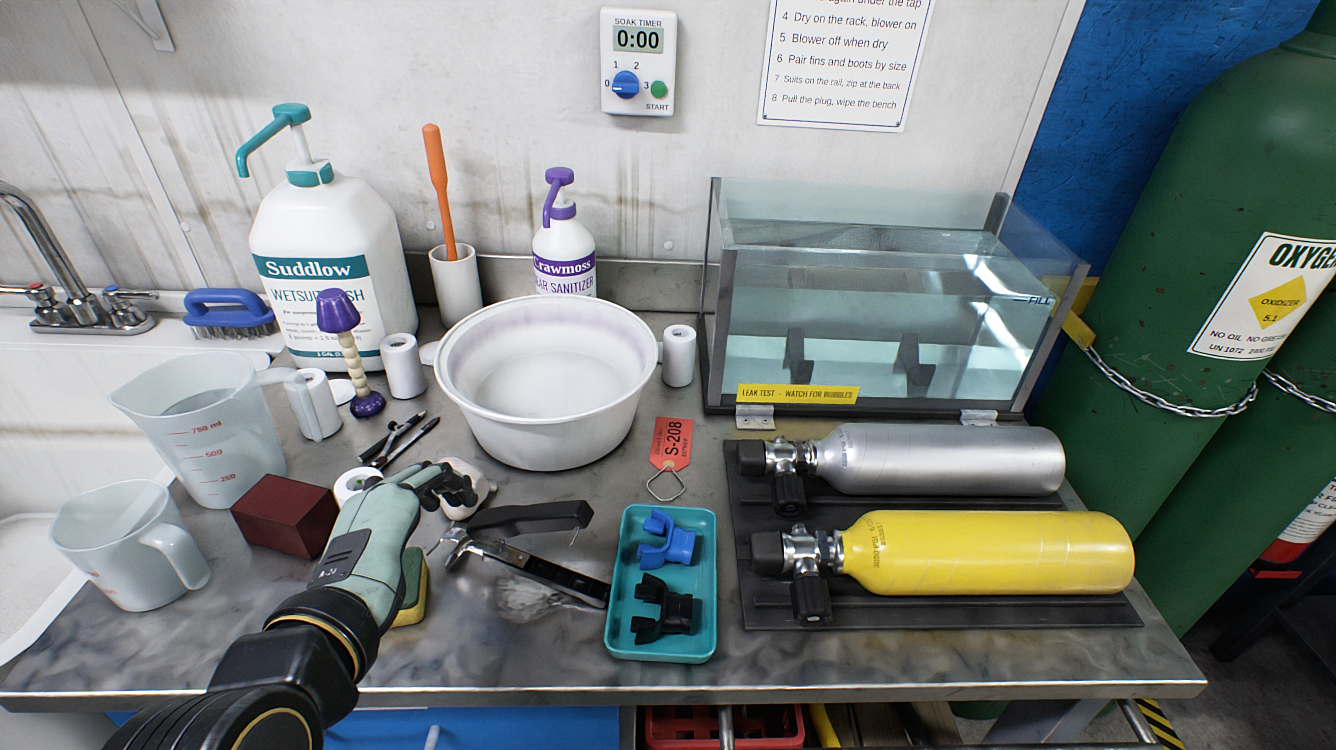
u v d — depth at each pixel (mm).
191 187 901
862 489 700
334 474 715
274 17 781
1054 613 625
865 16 807
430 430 783
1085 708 700
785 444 716
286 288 774
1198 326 823
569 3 786
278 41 797
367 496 451
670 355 856
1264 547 1094
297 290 776
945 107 881
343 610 368
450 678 540
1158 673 586
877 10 803
